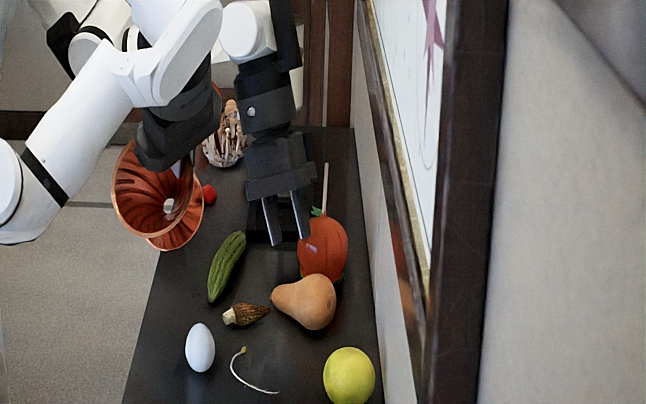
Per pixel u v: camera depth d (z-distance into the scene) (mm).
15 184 1008
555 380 479
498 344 618
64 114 1051
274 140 1495
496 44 611
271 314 1568
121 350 3241
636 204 368
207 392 1381
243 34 1454
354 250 1766
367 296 1630
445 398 682
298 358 1465
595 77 424
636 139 369
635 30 325
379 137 1146
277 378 1419
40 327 3330
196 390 1384
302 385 1407
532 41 544
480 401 671
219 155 2024
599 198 415
